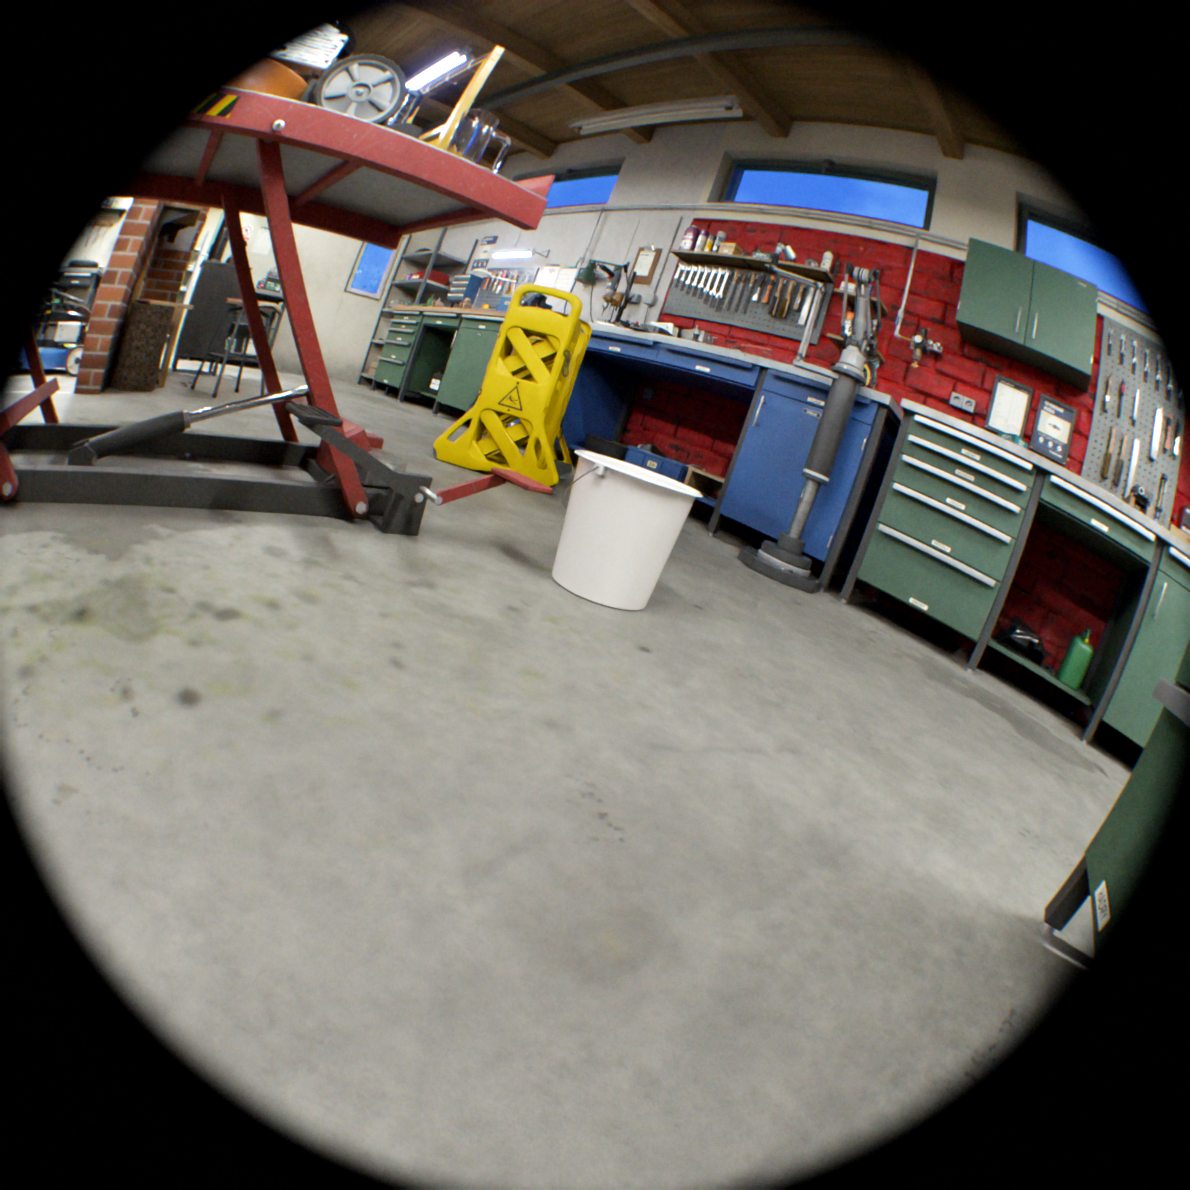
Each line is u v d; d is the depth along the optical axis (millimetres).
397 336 4895
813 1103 240
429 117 4124
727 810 605
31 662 337
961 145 1974
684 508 1138
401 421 3290
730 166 3356
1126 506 1333
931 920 466
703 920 426
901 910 480
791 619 1633
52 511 612
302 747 465
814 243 2887
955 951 415
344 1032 228
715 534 2873
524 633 901
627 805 564
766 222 3090
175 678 459
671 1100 242
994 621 1807
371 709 567
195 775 365
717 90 2760
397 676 649
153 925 220
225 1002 203
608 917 405
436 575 1011
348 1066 206
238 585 694
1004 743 1167
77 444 805
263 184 652
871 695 1187
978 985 359
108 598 509
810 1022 323
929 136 2162
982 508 1823
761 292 3145
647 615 1203
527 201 947
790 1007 338
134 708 388
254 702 491
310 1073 188
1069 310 1671
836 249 2790
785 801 656
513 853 445
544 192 975
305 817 388
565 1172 175
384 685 620
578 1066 260
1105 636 1808
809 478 2210
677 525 1152
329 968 270
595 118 3181
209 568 702
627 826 530
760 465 2517
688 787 630
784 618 1613
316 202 1179
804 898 481
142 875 249
